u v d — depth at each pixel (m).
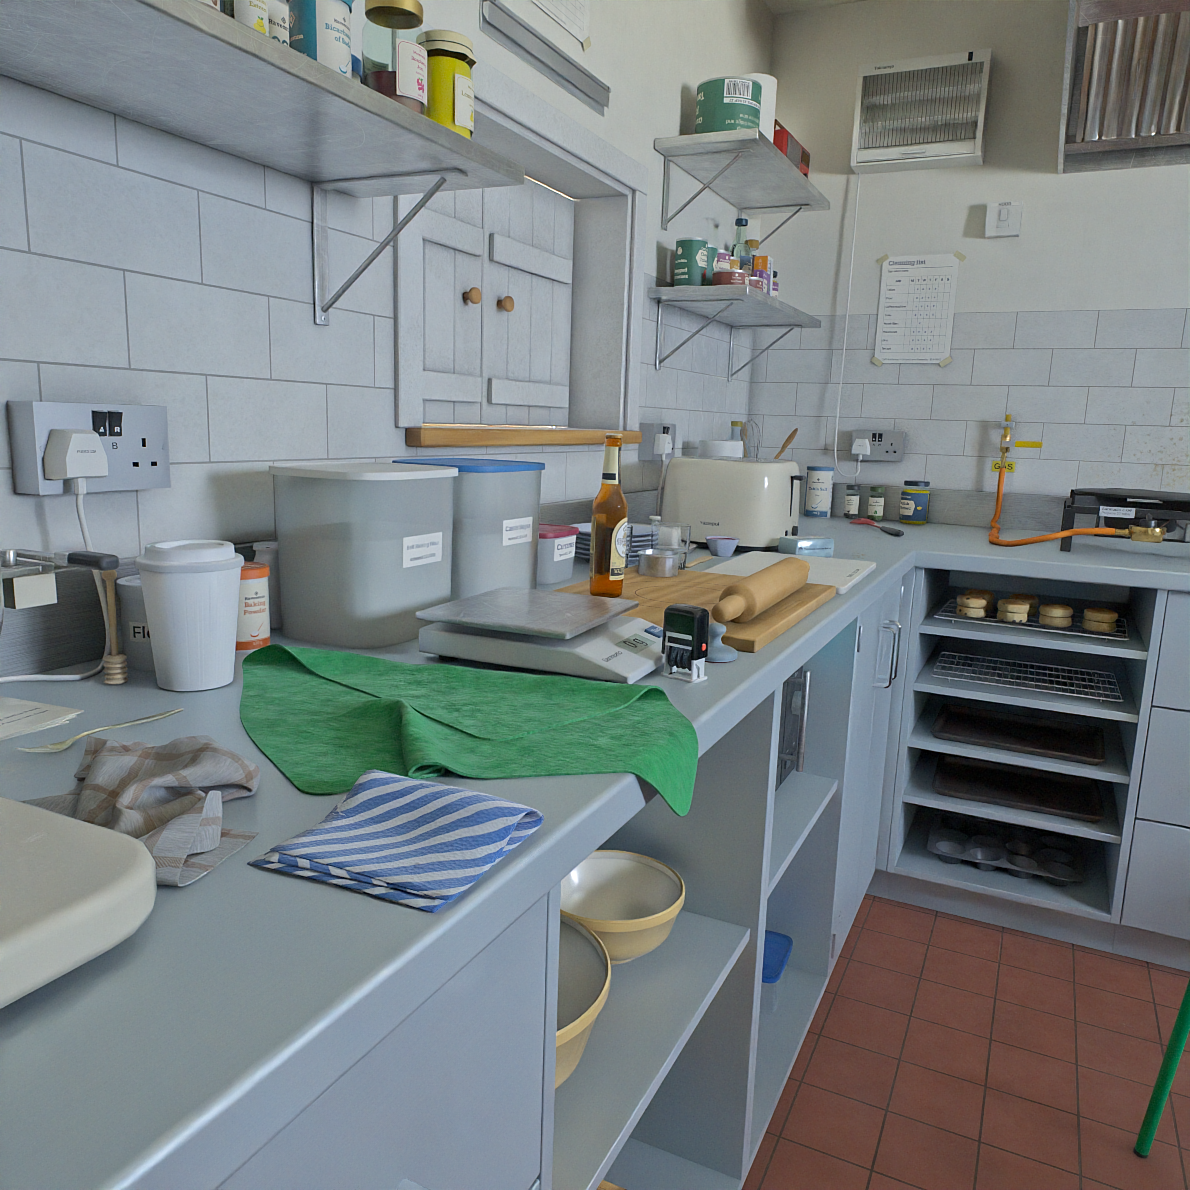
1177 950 2.119
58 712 0.806
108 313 0.970
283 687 0.901
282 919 0.498
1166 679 1.995
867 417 2.834
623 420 2.141
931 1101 1.675
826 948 1.825
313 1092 0.417
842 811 1.779
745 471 1.957
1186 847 2.026
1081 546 2.327
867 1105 1.659
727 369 2.755
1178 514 2.105
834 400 2.868
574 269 2.125
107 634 0.939
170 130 0.998
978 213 2.625
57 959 0.421
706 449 2.428
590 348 2.136
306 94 0.867
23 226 0.884
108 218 0.959
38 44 0.774
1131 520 2.224
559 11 1.693
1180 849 2.032
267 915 0.502
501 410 1.917
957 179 2.635
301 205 1.191
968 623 2.246
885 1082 1.719
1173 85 2.266
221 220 1.084
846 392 2.849
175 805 0.587
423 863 0.554
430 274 1.658
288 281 1.185
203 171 1.055
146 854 0.484
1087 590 2.638
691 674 0.979
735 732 1.238
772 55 2.799
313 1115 0.459
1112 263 2.507
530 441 1.704
